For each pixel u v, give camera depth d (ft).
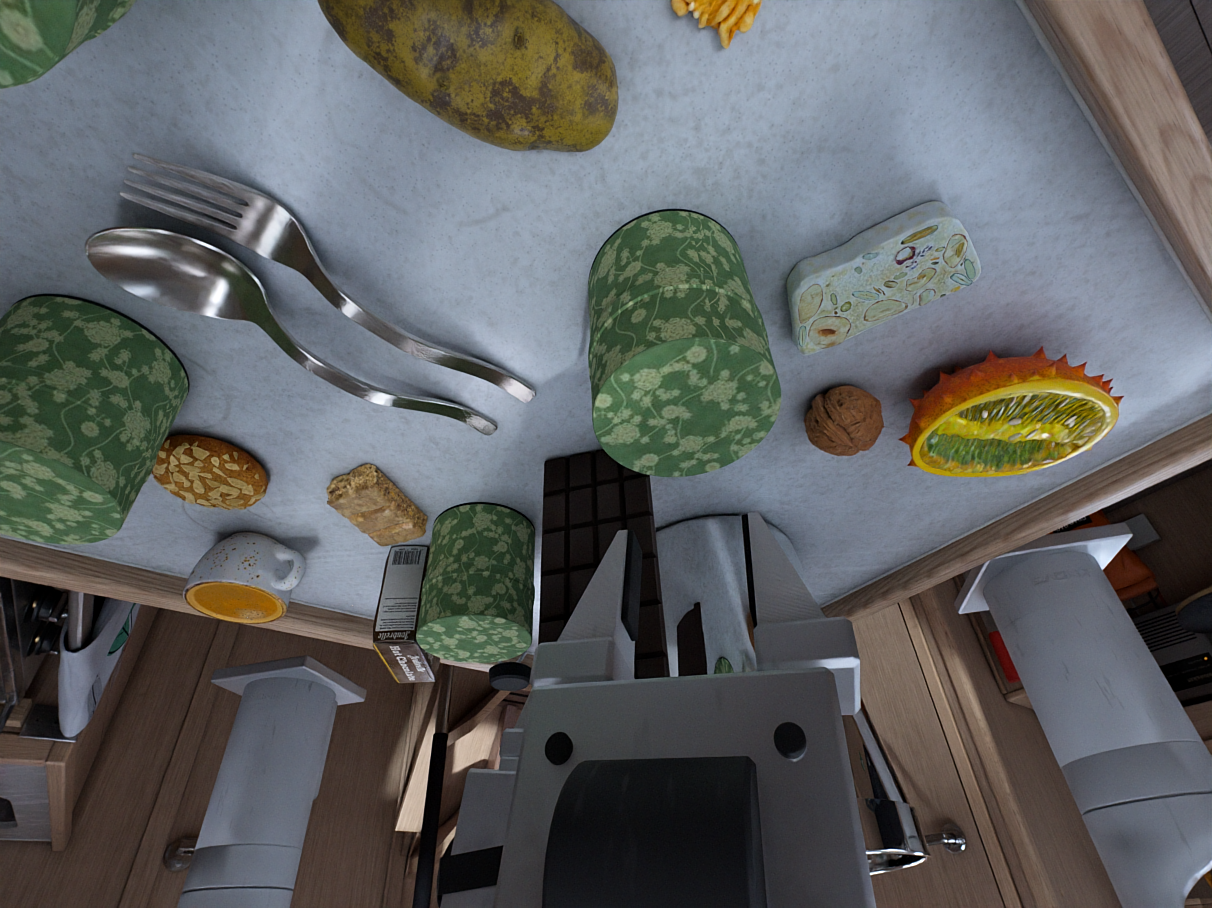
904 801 1.104
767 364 0.723
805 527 1.535
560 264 0.908
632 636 0.555
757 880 0.293
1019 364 0.991
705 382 0.740
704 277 0.752
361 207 0.823
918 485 1.416
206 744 5.052
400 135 0.754
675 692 0.412
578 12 0.665
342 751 5.648
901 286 0.912
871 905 0.307
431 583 1.286
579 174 0.804
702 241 0.809
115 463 0.862
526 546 1.385
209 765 4.996
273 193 0.802
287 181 0.791
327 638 1.738
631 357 0.706
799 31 0.691
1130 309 1.037
